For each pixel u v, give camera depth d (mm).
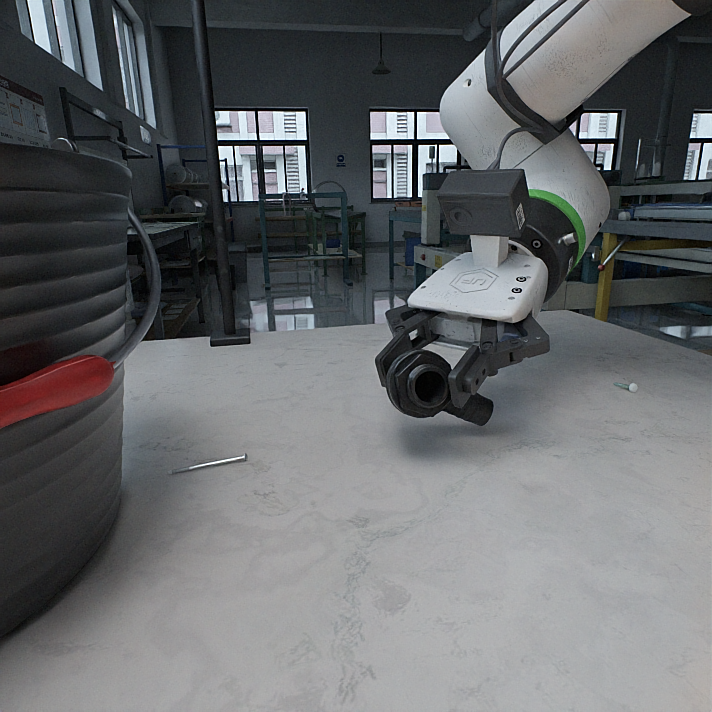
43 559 255
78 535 278
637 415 489
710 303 4401
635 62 10642
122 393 326
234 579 287
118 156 5448
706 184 3701
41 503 246
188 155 9625
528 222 463
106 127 5093
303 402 542
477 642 242
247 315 4392
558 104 474
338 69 9673
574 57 431
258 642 245
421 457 419
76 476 267
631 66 10650
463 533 322
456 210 427
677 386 560
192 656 239
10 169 194
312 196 5763
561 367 633
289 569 294
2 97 3032
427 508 349
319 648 241
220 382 610
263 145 9978
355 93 9844
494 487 373
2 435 218
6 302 206
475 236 447
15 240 203
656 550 302
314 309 4572
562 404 519
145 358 716
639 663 229
